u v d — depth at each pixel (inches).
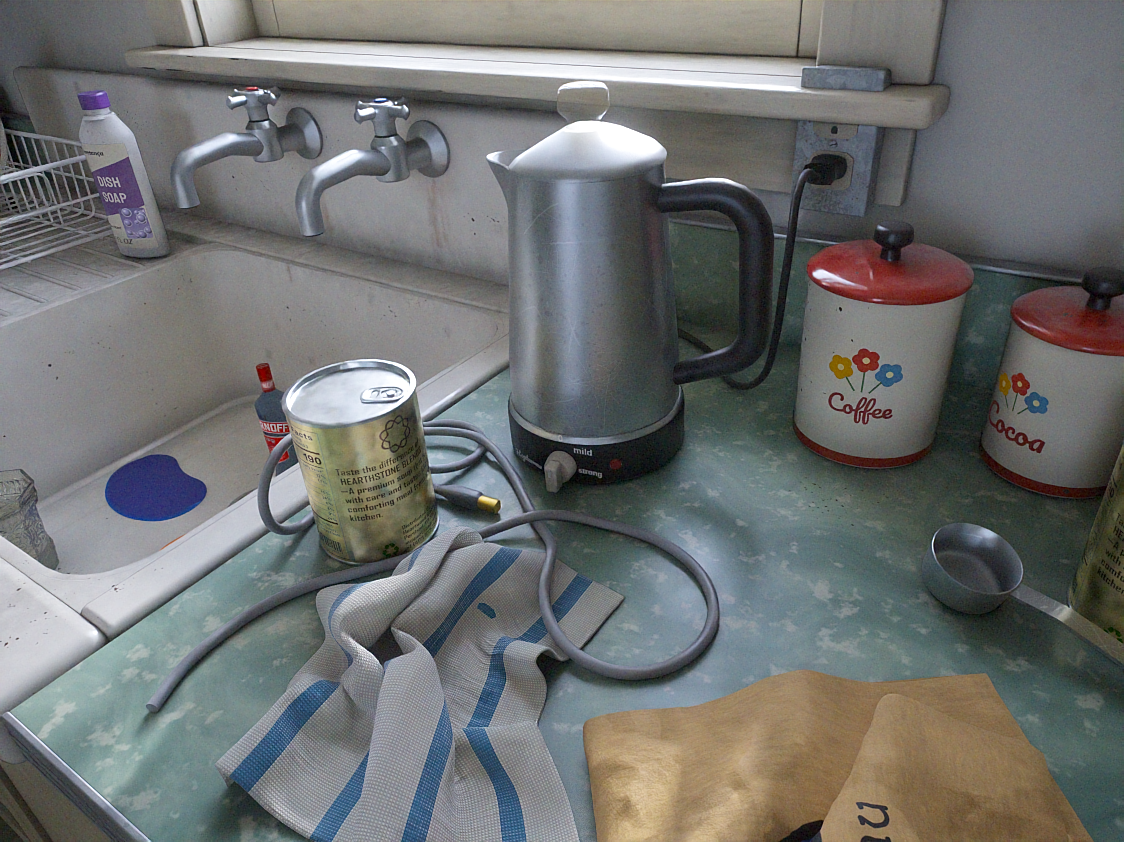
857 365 21.59
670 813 13.25
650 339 21.63
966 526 18.93
